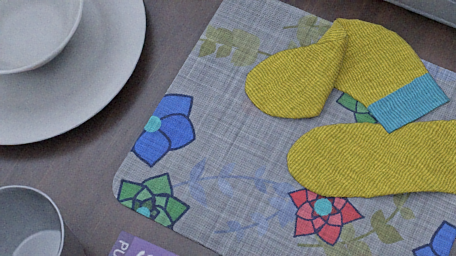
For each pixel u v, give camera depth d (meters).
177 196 0.593
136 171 0.604
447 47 0.647
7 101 0.633
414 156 0.589
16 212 0.546
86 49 0.653
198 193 0.593
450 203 0.582
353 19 0.659
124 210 0.591
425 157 0.588
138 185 0.598
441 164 0.590
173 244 0.577
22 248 0.578
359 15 0.665
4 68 0.614
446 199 0.584
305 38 0.655
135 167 0.605
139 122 0.625
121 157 0.612
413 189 0.576
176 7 0.676
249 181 0.596
